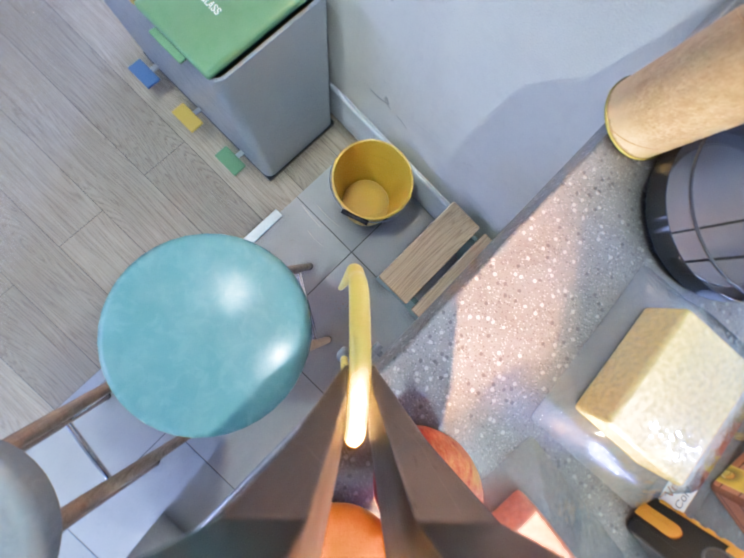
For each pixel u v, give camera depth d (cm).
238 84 66.6
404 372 23.6
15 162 105.9
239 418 46.6
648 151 25.2
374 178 115.5
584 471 24.5
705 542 20.7
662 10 35.3
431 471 6.7
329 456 7.4
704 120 21.0
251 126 81.0
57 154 107.4
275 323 48.1
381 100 90.0
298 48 72.1
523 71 52.5
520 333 24.7
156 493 103.5
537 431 24.3
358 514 18.5
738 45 17.9
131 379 45.5
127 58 111.9
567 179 26.0
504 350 24.5
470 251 92.9
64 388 102.8
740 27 17.9
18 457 46.4
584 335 25.3
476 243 93.3
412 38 64.9
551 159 61.4
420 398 23.6
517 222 26.8
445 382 23.8
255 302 48.0
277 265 49.0
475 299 24.5
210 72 60.8
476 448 23.8
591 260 25.7
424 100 76.3
